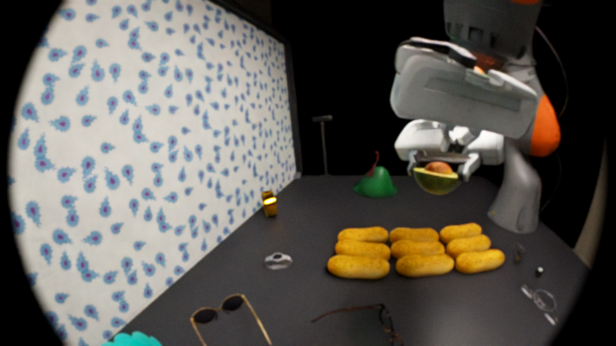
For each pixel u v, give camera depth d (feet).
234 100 2.428
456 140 0.739
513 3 0.211
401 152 1.145
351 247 1.711
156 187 1.416
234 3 1.957
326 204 3.009
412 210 2.497
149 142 1.339
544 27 1.707
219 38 1.995
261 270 1.701
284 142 3.944
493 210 1.849
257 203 3.013
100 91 0.853
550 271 0.784
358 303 1.250
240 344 0.946
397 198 2.926
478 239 1.400
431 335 0.843
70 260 0.610
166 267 1.422
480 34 0.355
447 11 0.414
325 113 4.440
